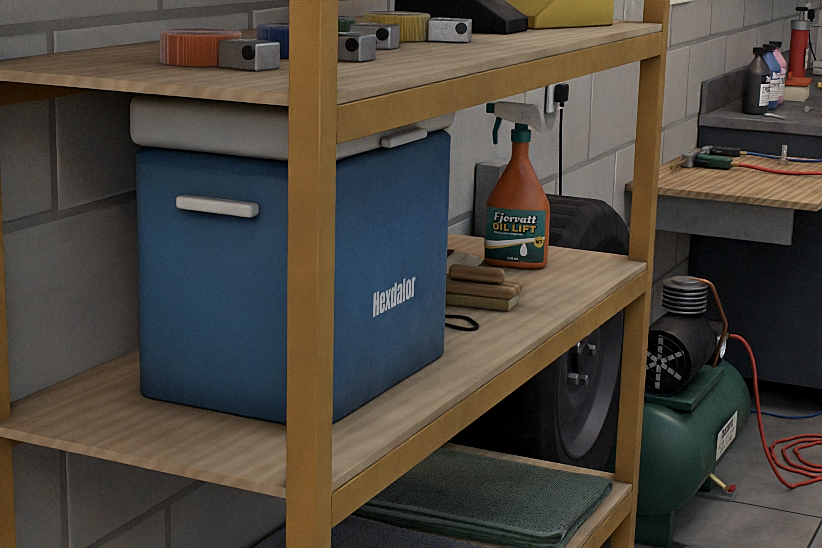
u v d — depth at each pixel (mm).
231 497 2254
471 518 2400
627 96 3850
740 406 3808
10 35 1674
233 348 1697
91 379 1836
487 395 1903
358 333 1722
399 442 1673
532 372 2050
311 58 1396
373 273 1739
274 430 1675
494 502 2469
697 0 4370
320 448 1492
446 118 1875
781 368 4596
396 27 1876
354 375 1727
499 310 2197
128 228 1926
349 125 1462
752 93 4536
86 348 1876
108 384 1819
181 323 1722
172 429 1670
